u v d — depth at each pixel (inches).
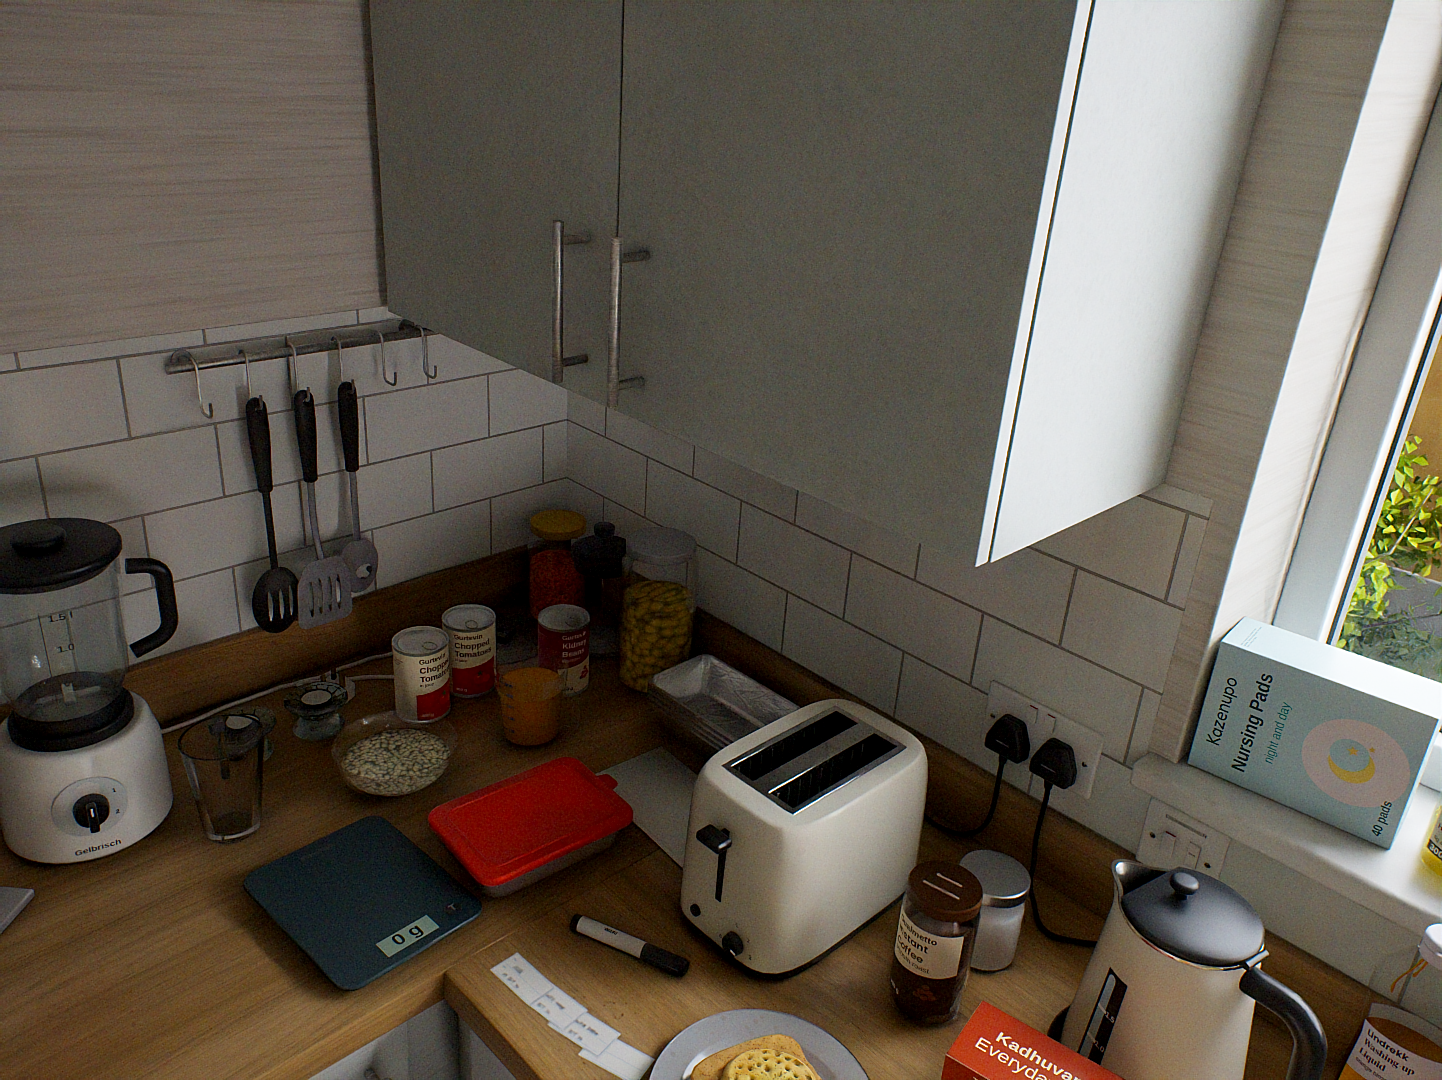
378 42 55.07
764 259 40.67
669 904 51.04
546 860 50.62
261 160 55.08
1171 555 45.99
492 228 52.14
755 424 43.03
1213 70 36.70
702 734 59.45
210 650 61.13
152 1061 42.39
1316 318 41.66
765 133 39.23
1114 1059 40.88
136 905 49.15
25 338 50.84
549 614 65.29
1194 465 44.53
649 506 69.42
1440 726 44.16
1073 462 39.46
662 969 47.66
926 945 44.19
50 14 47.55
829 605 60.46
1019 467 36.95
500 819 52.55
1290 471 45.58
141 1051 42.75
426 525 68.63
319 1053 43.67
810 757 48.80
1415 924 41.55
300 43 54.52
